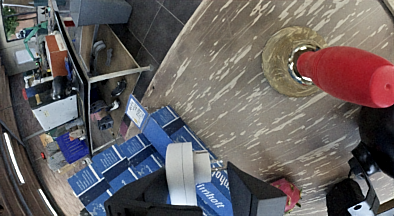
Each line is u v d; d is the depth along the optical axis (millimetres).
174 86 338
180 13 1008
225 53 240
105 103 2096
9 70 3069
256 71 224
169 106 366
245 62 228
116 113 1970
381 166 79
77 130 1240
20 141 2770
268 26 182
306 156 225
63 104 940
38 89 912
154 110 362
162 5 1056
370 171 94
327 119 182
